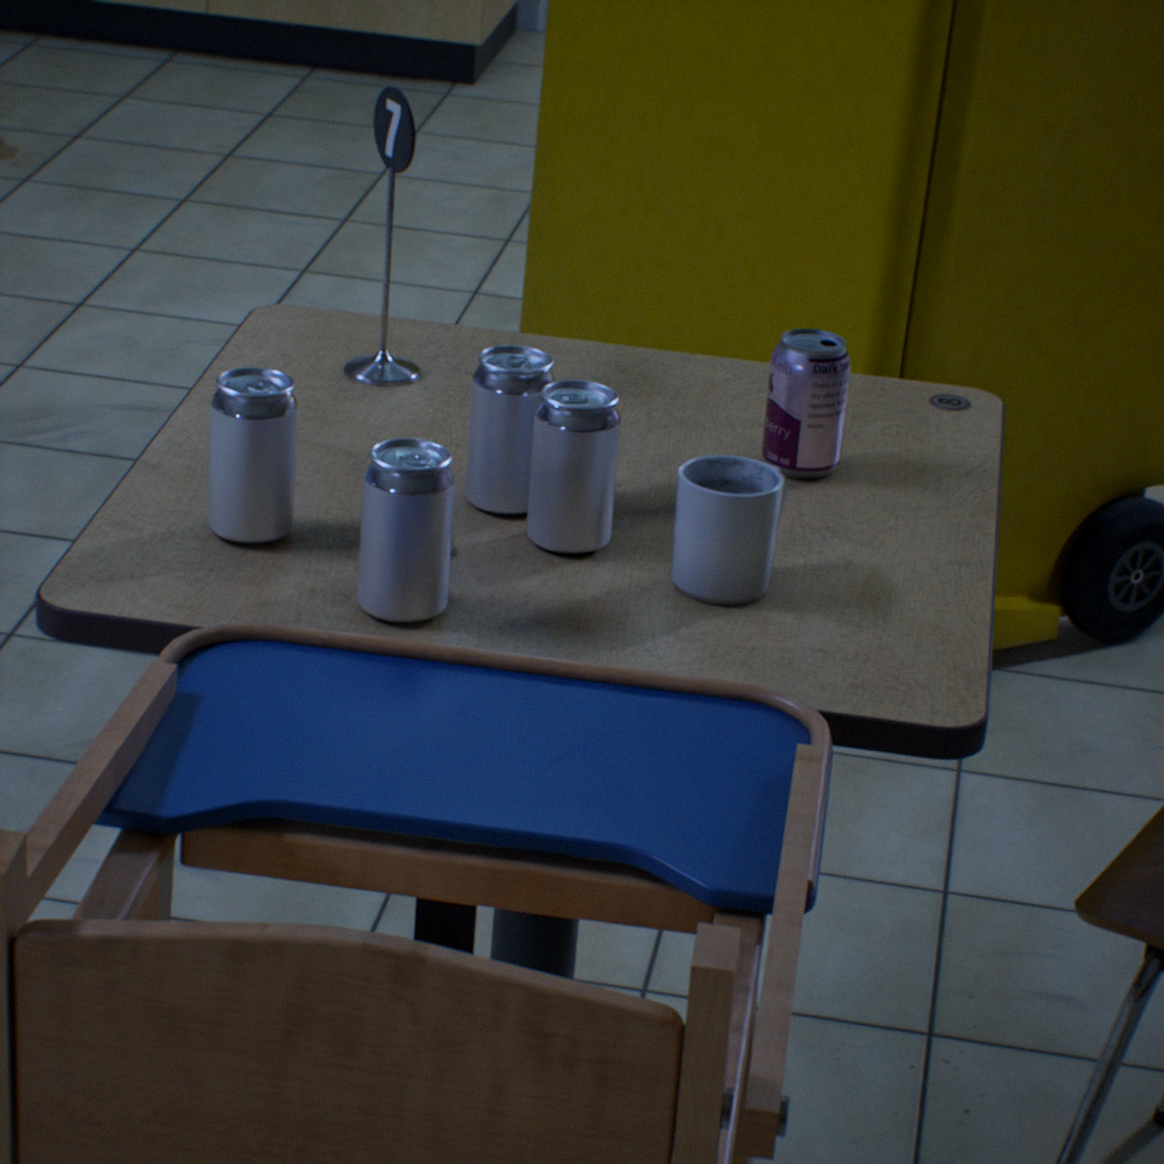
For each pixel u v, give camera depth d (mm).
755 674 2163
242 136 5843
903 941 3276
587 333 4133
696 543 2249
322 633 2114
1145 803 3610
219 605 2201
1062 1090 3034
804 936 3270
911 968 3226
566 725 2034
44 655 3747
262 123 5934
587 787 1956
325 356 2685
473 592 2254
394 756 1975
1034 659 3954
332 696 2047
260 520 2284
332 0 6208
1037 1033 3127
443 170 5739
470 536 2348
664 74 3877
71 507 4167
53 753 3518
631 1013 1521
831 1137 2929
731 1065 1703
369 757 1971
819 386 2463
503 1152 1573
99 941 1544
